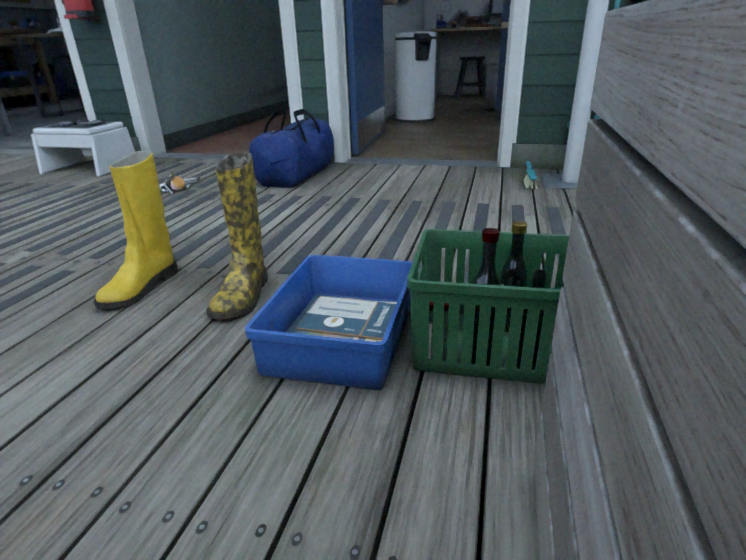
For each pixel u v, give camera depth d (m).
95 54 2.949
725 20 0.214
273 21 4.745
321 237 1.777
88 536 0.714
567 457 0.490
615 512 0.313
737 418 0.176
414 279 0.993
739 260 0.199
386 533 0.705
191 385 1.026
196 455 0.850
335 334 1.158
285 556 0.678
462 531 0.704
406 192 2.289
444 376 1.028
